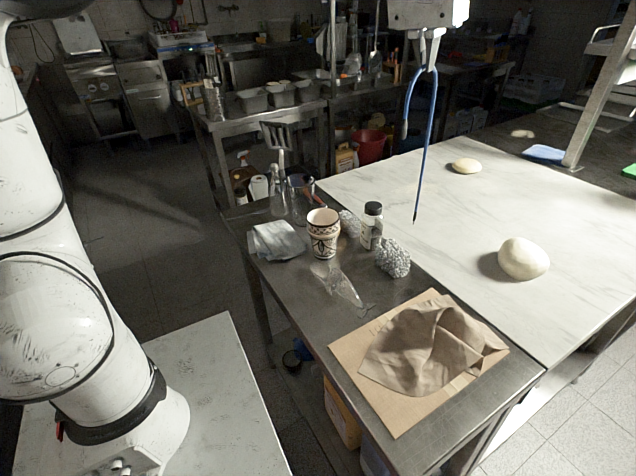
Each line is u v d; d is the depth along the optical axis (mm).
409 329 702
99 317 324
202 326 747
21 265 332
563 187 1177
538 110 1786
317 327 732
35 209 302
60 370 293
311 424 1243
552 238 955
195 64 4081
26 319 286
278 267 888
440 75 2741
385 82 2426
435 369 643
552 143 1477
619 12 5457
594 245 927
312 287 827
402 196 1157
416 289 814
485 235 974
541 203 1100
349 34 4601
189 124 3846
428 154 1420
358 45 4467
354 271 868
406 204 1116
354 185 1226
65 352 293
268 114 2020
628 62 1070
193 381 645
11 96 271
